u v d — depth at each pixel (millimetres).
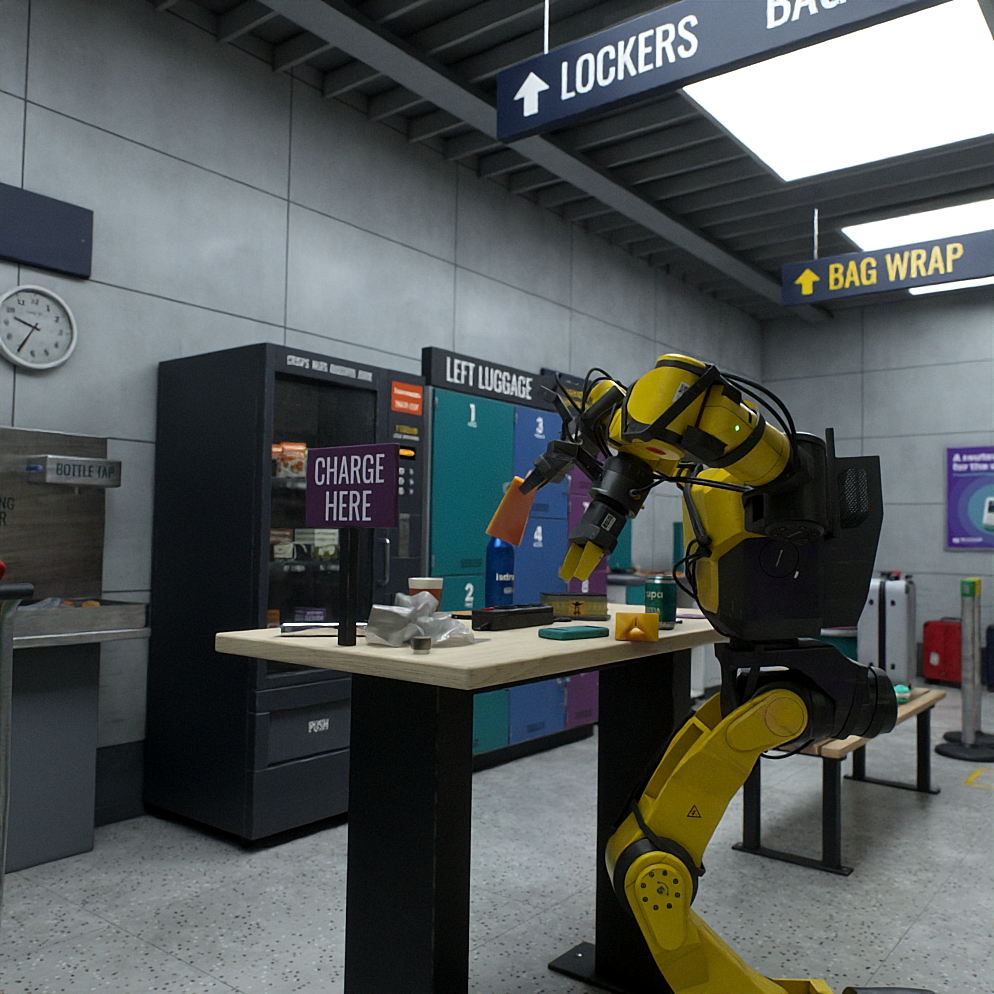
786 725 1502
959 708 6326
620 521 1435
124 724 3556
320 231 4379
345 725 3544
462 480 4208
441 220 5080
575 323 6160
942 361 7758
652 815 1534
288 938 2537
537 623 1925
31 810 3035
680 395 1207
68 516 3337
